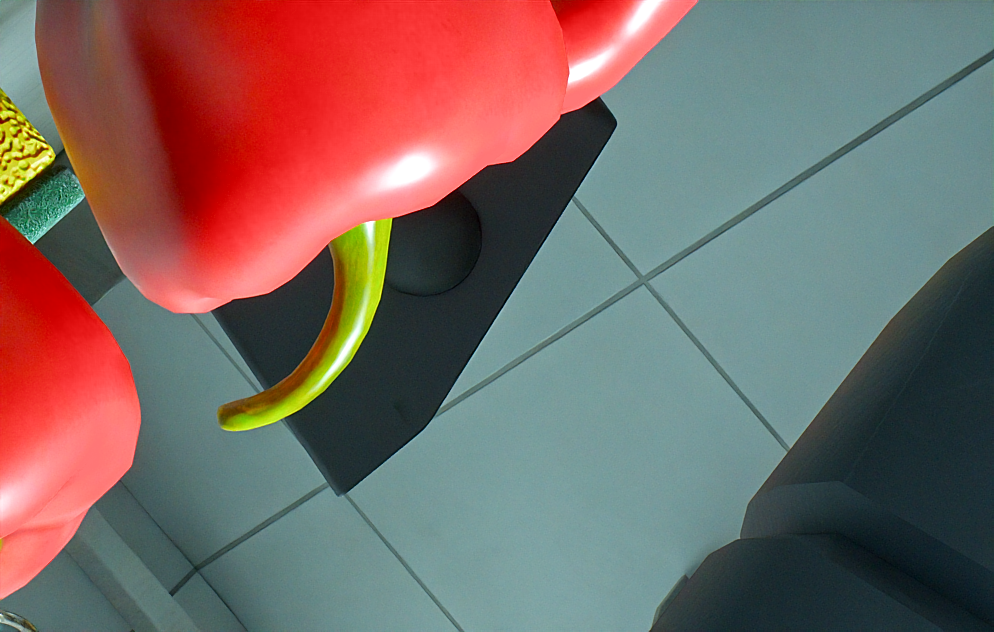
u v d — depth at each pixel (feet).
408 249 2.407
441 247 2.407
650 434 3.336
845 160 3.001
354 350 1.475
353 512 3.693
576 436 3.405
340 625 3.811
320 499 3.718
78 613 3.788
